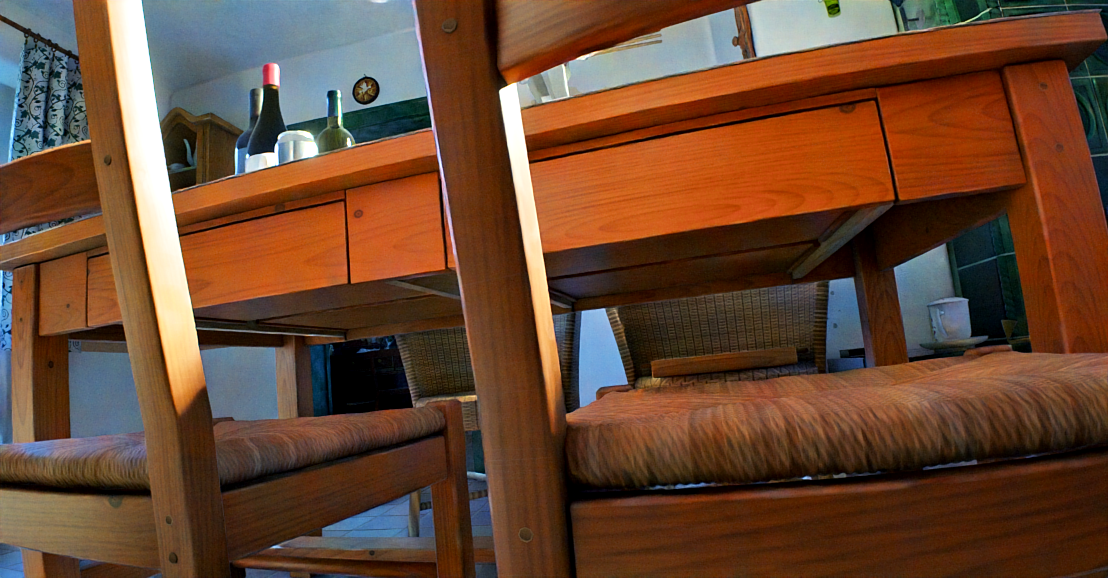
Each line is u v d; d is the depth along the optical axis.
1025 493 0.223
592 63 2.909
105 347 2.781
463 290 0.283
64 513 0.419
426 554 1.022
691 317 1.701
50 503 0.426
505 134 0.271
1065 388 0.233
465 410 1.425
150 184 0.371
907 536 0.236
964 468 0.243
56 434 0.903
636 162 0.647
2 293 2.199
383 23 3.049
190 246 0.812
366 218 0.735
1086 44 0.495
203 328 1.105
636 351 1.586
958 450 0.241
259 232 0.779
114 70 0.353
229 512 0.406
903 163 0.571
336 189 0.747
